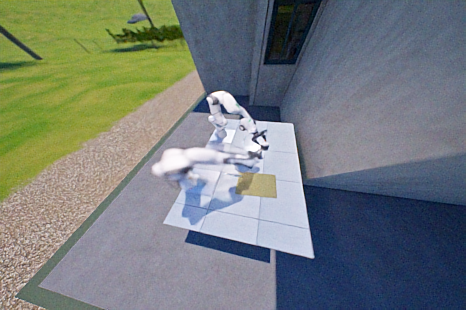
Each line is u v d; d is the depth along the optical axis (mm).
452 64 407
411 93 502
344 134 824
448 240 1281
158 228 1465
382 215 1464
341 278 1127
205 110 3390
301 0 1546
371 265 1177
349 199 1605
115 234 1440
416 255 1213
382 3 714
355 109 770
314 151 1160
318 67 1397
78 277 1202
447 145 387
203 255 1278
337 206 1553
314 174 1091
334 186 1490
